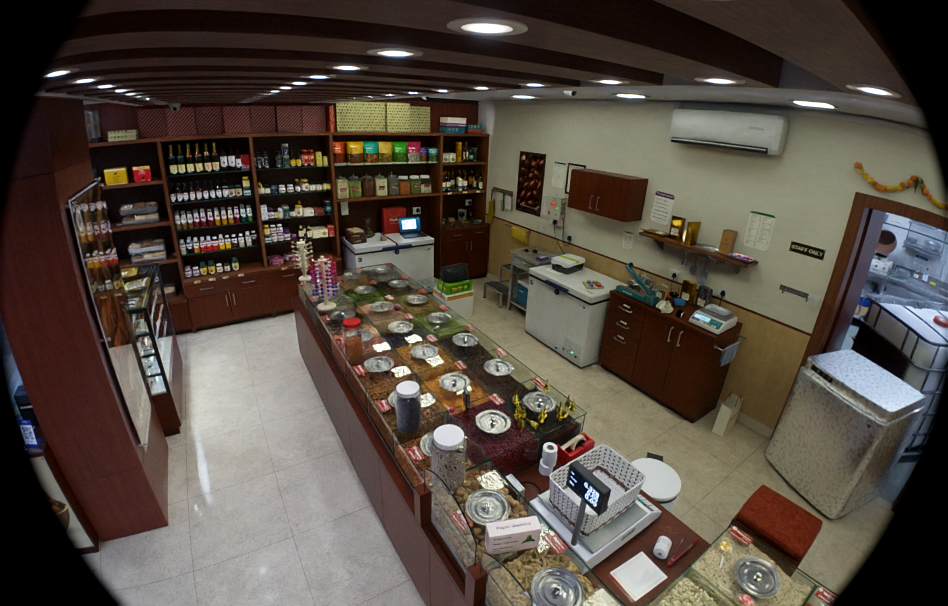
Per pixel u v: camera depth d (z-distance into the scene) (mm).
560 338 4520
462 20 611
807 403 2744
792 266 3051
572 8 619
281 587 2118
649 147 3959
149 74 1245
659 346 3698
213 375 3943
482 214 6542
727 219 3442
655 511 1825
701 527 2580
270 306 5072
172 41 727
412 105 5659
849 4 338
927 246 4695
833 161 2676
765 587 1341
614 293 4013
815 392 2679
